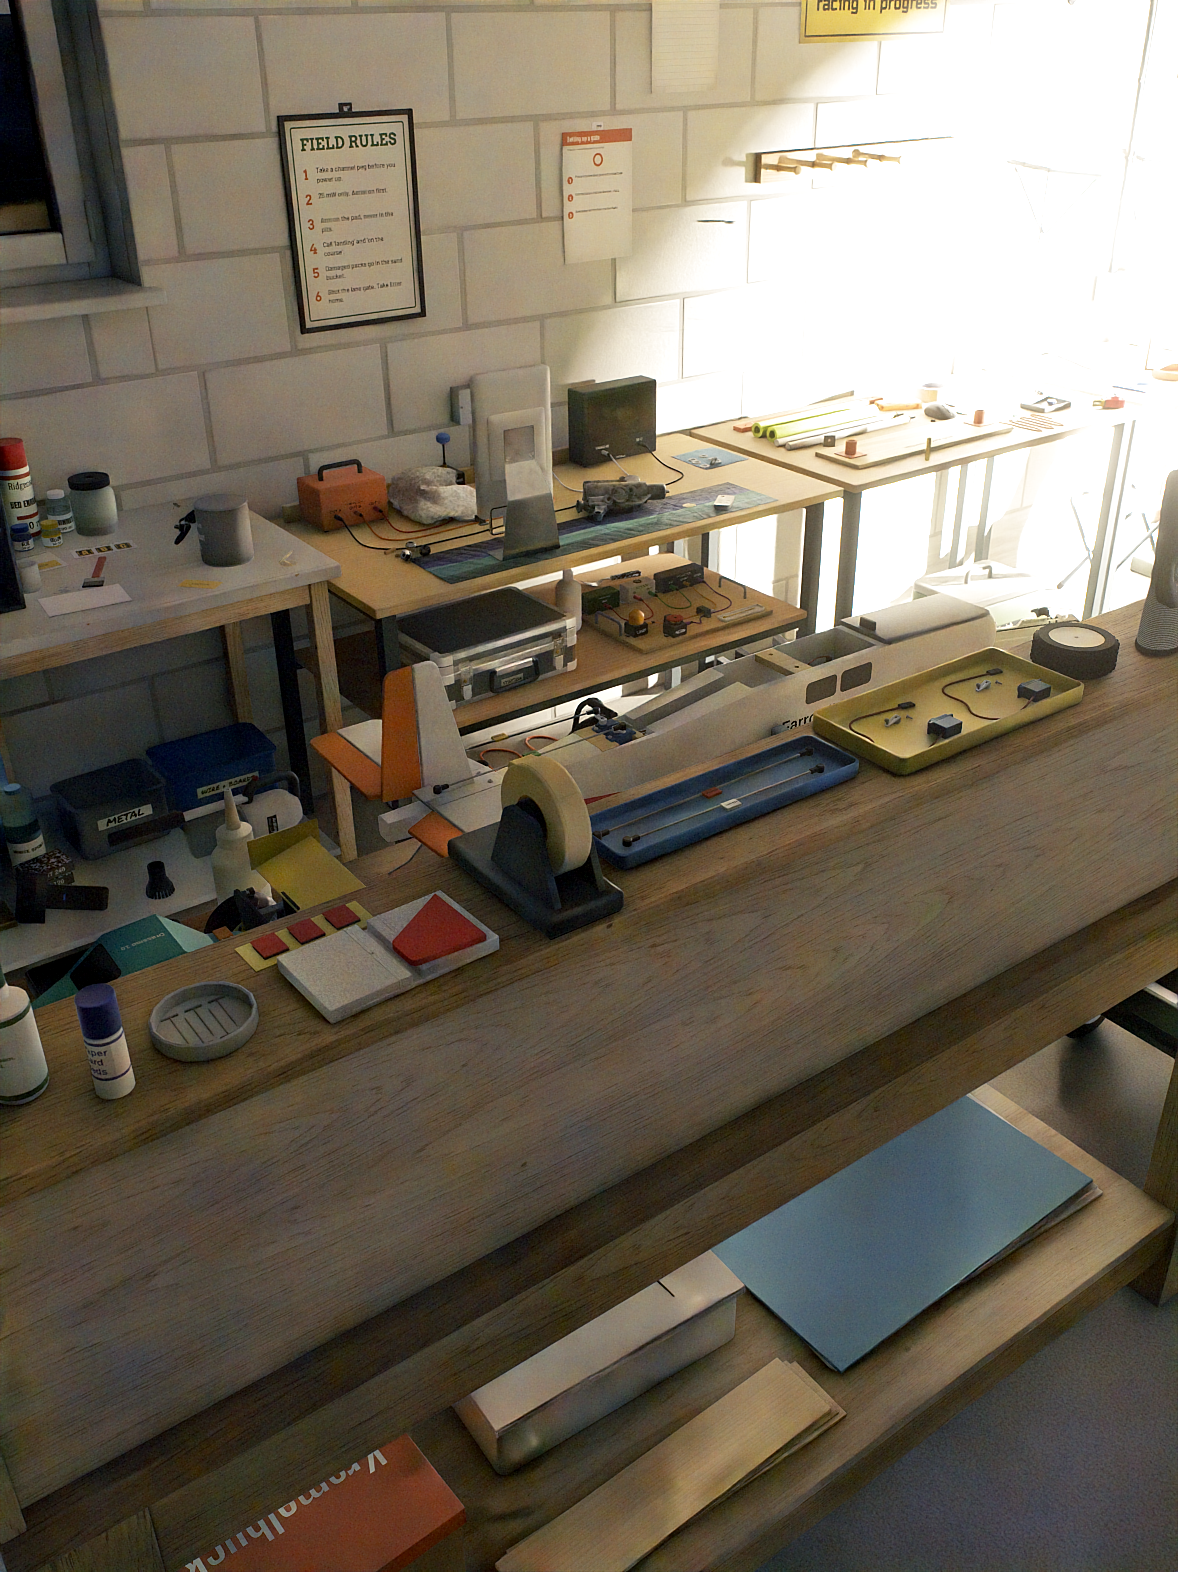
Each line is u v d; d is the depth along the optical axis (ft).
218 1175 3.158
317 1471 3.788
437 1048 3.412
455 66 10.272
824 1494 5.818
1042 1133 7.483
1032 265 14.820
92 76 9.161
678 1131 4.143
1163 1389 6.856
